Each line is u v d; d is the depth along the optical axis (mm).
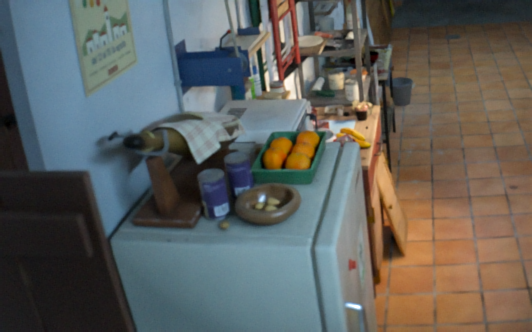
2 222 489
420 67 7046
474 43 7849
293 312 1380
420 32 8563
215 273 1368
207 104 2244
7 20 1140
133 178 1612
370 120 3495
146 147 1326
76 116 1357
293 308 1377
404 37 8362
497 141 4983
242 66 2034
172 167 1759
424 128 5358
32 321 525
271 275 1359
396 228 3501
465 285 3193
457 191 4233
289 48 3307
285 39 3268
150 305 1405
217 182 1442
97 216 507
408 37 8349
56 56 1293
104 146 1474
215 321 1402
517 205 3977
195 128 1550
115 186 1507
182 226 1417
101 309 524
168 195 1447
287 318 1386
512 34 8136
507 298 3048
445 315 2959
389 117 4902
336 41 3714
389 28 8544
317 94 3884
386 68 4572
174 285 1385
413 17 9239
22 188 494
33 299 521
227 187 1630
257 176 1632
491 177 4395
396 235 3474
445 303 3055
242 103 2329
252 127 2092
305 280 1356
